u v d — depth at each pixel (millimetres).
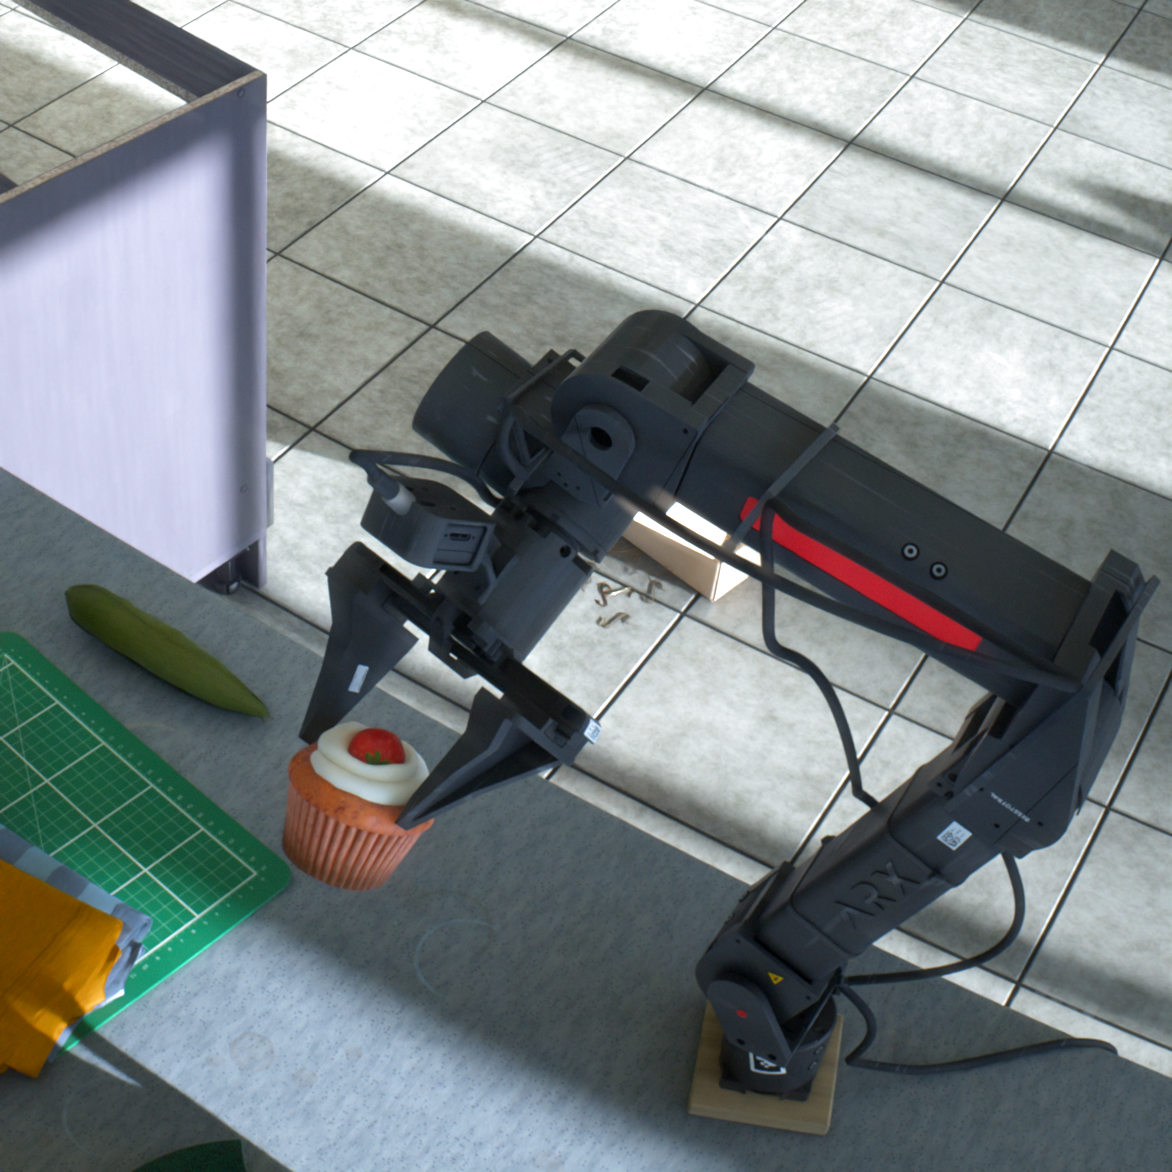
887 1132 1001
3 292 2000
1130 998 2031
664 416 842
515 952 1116
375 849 862
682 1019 1075
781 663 2521
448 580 900
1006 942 937
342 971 1096
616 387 851
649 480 862
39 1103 994
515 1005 1081
